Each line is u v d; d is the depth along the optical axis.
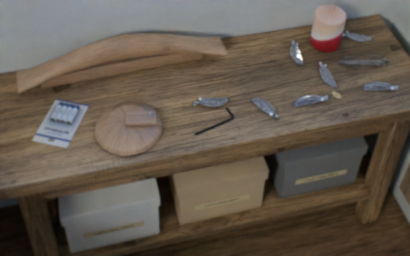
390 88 1.294
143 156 1.145
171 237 1.399
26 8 1.214
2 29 1.231
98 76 1.288
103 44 1.243
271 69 1.333
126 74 1.304
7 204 1.586
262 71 1.327
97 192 1.310
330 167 1.455
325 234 1.566
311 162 1.411
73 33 1.286
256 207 1.462
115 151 1.141
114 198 1.301
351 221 1.597
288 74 1.323
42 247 1.276
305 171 1.437
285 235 1.559
